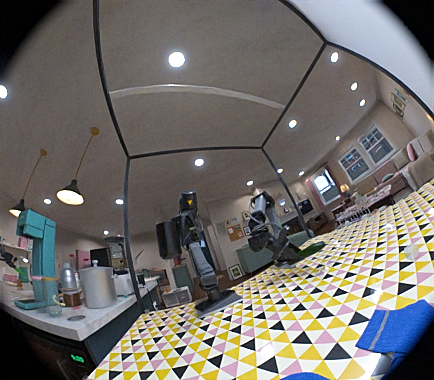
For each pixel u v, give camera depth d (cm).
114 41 35.4
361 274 15.4
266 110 163.4
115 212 271.1
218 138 191.4
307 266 40.7
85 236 304.4
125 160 156.8
